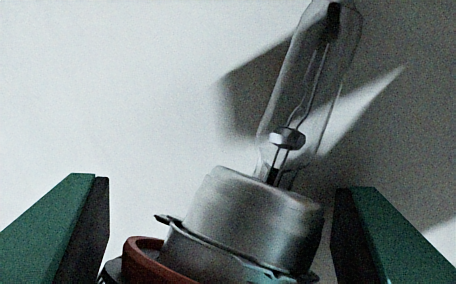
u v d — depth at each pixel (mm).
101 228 102
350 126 107
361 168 110
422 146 107
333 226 108
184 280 84
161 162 114
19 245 84
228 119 110
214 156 112
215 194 91
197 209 93
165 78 108
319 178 112
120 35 106
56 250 83
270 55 105
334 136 108
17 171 118
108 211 108
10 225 89
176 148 113
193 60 106
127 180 116
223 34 104
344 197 105
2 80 112
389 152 108
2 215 122
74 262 85
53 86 111
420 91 104
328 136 109
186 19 104
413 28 100
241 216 89
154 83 109
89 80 110
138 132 113
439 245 114
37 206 95
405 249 88
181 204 117
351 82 105
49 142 115
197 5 103
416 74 103
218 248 88
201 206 92
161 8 104
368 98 105
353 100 106
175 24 105
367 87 105
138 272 88
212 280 87
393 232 93
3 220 123
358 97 105
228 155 112
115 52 108
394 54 102
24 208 121
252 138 110
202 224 91
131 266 89
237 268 87
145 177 116
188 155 113
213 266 87
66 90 111
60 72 110
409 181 110
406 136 107
